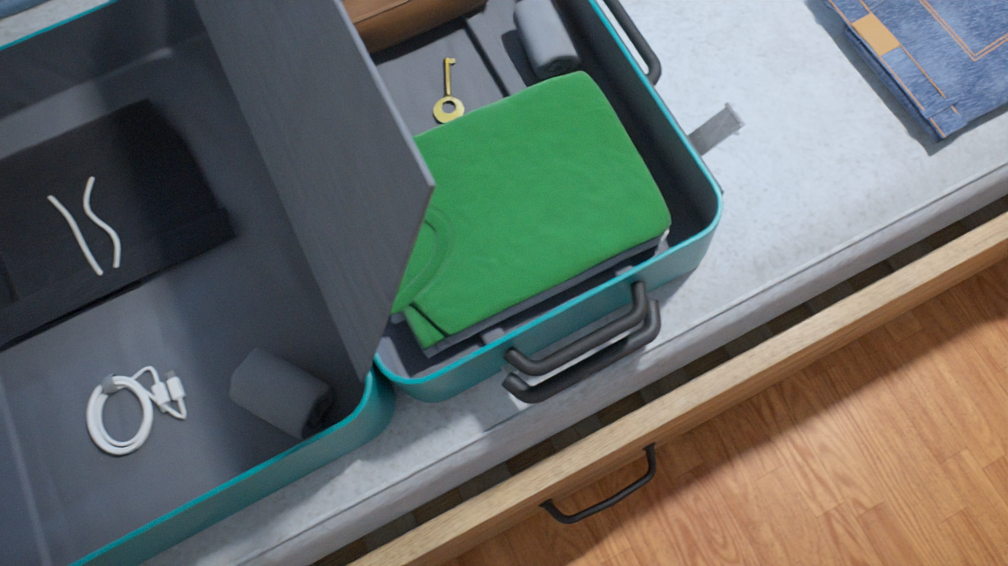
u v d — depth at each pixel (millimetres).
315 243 767
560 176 888
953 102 946
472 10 1008
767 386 1321
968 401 1371
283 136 760
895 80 960
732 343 1099
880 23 987
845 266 965
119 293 893
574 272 840
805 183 948
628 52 882
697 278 911
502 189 884
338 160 639
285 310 888
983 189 982
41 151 948
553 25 950
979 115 951
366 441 829
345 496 839
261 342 875
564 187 882
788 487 1326
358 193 619
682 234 906
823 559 1285
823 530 1301
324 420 842
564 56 939
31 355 875
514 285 837
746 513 1313
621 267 879
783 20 1031
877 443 1349
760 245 924
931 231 1065
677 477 1336
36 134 976
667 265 827
